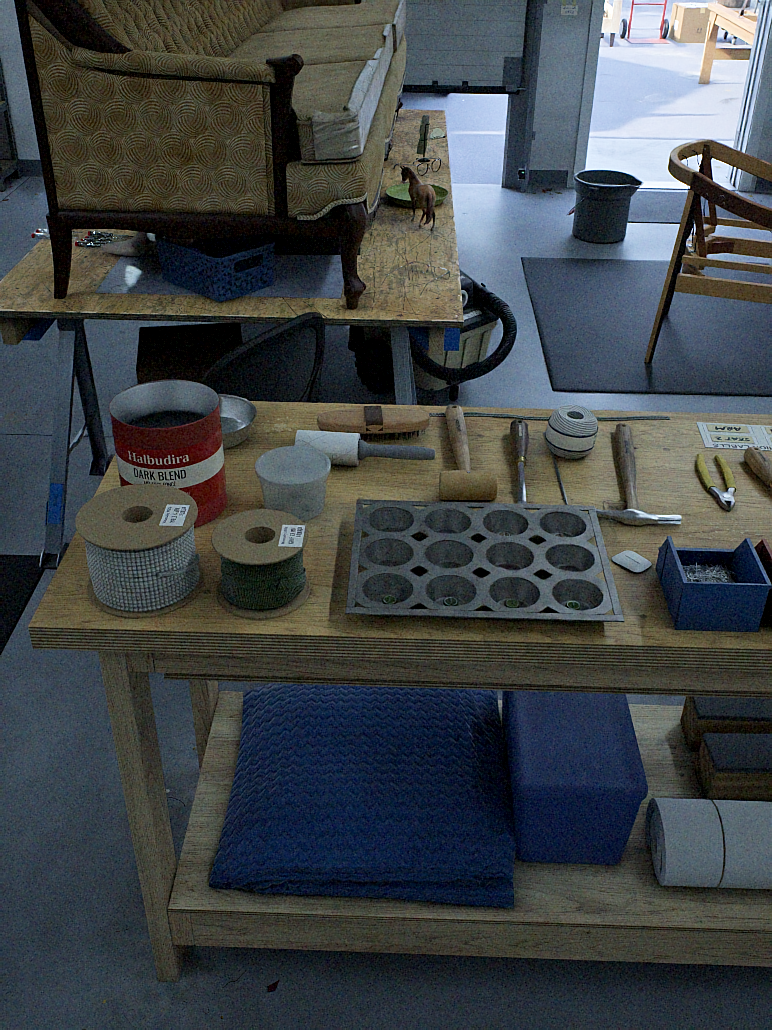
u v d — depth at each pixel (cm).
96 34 226.5
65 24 225.3
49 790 219.9
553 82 585.9
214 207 246.0
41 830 211.0
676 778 196.7
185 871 177.6
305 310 257.0
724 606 129.5
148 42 262.3
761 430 177.4
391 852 171.4
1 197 587.2
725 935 170.3
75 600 135.6
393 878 169.5
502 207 581.7
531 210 577.5
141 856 164.2
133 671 142.6
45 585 280.7
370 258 290.0
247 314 254.4
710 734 192.6
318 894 171.6
